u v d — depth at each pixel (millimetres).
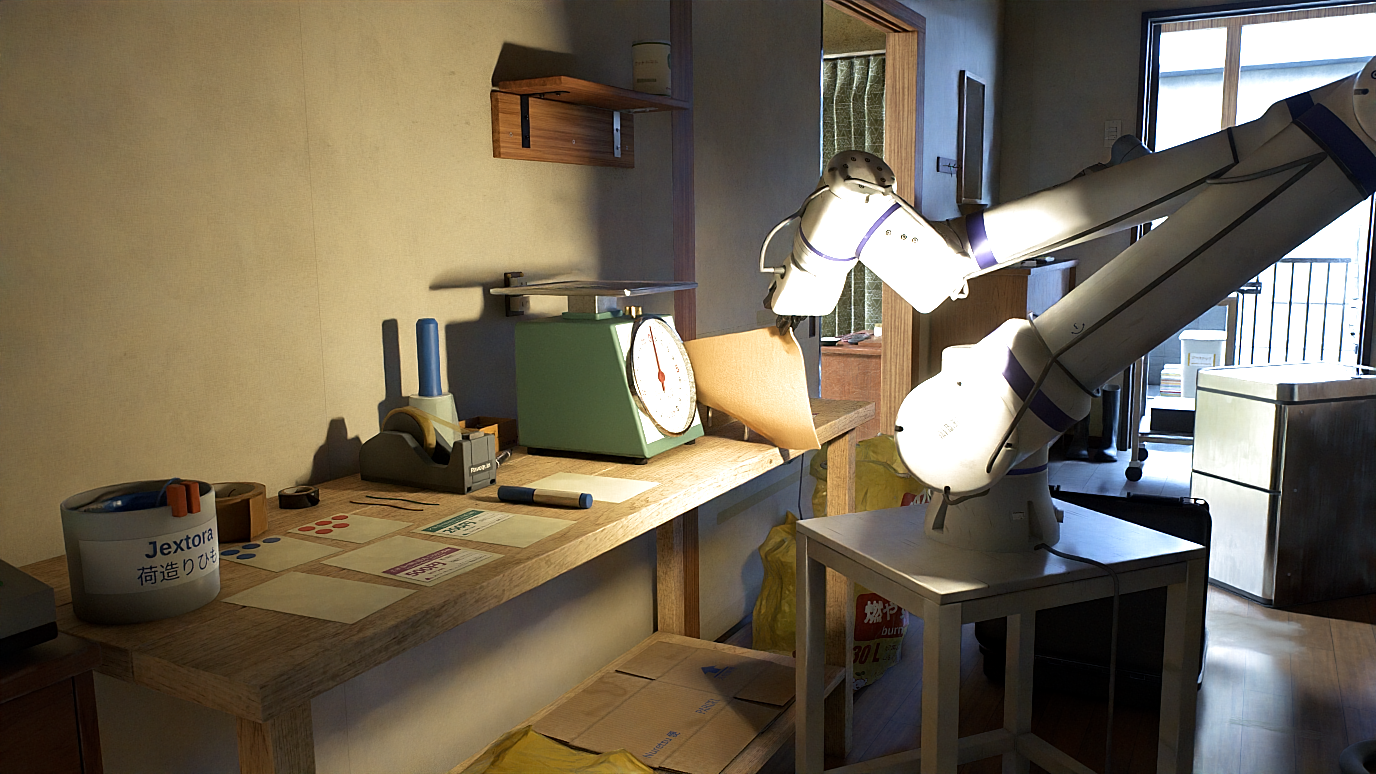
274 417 1476
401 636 989
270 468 1475
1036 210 1435
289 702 877
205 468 1383
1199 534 2318
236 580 1111
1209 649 2787
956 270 1372
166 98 1303
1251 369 3271
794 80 3081
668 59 2101
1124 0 4949
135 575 983
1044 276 4483
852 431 2156
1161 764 1597
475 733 1910
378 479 1535
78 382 1227
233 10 1378
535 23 1938
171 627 980
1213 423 3226
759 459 1685
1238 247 1196
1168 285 1232
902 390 4202
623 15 2195
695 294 2548
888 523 1679
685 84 2442
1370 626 2928
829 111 5514
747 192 2850
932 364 4374
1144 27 4914
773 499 3134
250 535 1247
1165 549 1524
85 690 892
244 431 1433
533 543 1226
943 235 1399
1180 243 1224
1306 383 2976
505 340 1917
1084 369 1294
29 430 1181
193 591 1020
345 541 1246
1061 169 5187
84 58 1210
